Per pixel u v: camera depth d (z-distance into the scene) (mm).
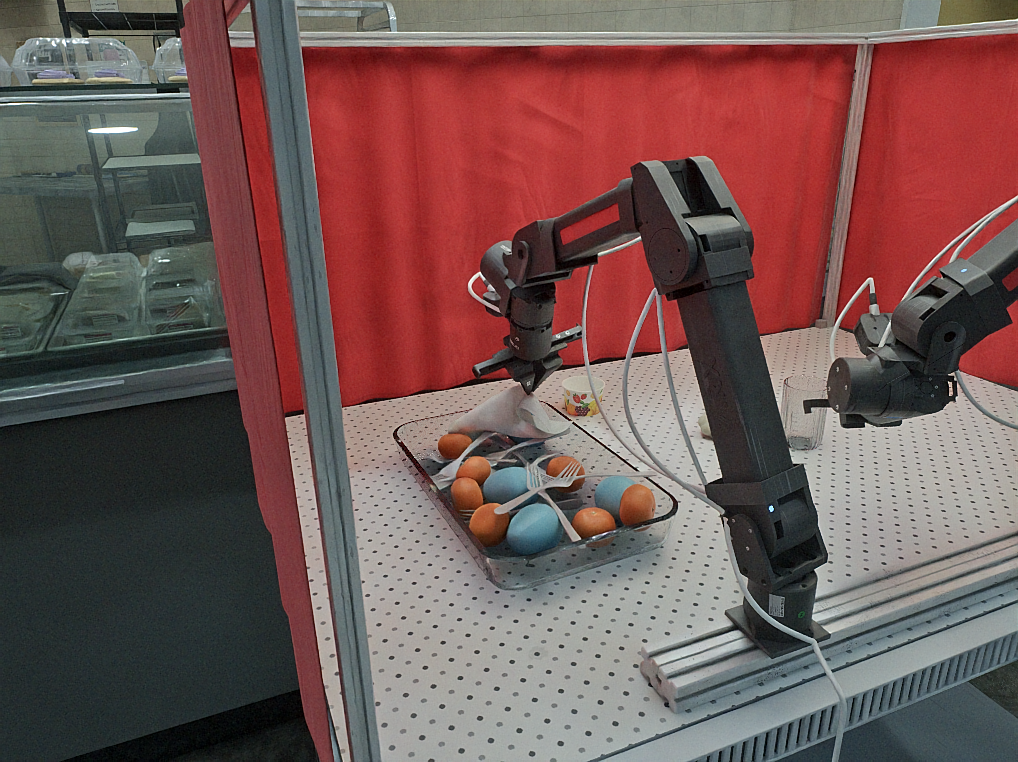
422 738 653
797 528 681
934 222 1457
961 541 910
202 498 1456
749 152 1494
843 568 866
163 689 1558
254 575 1553
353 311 1300
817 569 865
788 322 1702
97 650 1474
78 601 1428
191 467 1428
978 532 927
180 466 1419
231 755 1671
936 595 769
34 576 1380
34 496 1335
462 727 663
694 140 1448
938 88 1398
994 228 1331
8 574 1361
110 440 1354
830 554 892
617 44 1288
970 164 1366
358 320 1312
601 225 780
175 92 1420
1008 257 751
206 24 423
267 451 546
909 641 754
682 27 3264
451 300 1363
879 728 1409
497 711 679
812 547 712
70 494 1357
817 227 1624
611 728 659
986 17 3505
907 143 1468
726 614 745
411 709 684
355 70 1177
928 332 774
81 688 1487
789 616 690
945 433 1185
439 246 1315
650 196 687
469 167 1306
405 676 723
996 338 1362
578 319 1482
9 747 1469
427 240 1306
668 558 892
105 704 1518
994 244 778
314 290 413
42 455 1317
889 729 1406
